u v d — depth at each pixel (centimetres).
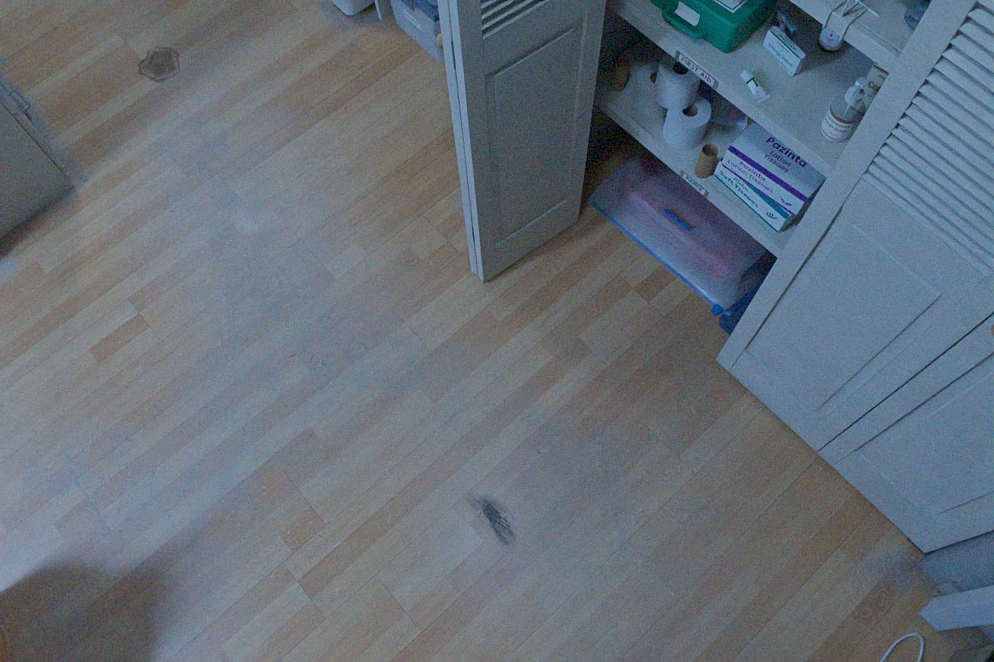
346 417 238.5
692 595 216.6
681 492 227.4
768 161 201.9
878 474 210.1
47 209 269.7
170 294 255.9
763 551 220.6
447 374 242.9
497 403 238.9
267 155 275.8
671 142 220.4
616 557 220.9
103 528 227.5
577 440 233.9
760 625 213.2
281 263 259.3
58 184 267.4
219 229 264.8
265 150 276.6
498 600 217.3
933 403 174.1
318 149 276.2
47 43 298.7
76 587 221.2
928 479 193.7
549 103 195.4
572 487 228.6
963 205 133.0
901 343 169.5
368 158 274.3
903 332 166.7
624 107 227.2
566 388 240.2
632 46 235.7
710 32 184.9
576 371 242.2
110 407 241.6
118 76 291.2
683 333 246.2
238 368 245.5
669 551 221.2
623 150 272.9
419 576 220.3
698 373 241.0
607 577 218.9
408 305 252.3
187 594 219.9
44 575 222.7
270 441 236.2
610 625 214.2
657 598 216.5
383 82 286.8
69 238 265.0
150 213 267.9
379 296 253.8
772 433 233.3
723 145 221.3
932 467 189.1
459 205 266.1
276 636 215.2
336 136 278.2
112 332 251.3
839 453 219.0
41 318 253.8
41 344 250.3
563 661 211.0
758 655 210.3
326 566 222.0
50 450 236.8
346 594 218.9
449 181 269.9
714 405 237.0
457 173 271.0
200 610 218.2
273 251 261.1
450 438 235.1
